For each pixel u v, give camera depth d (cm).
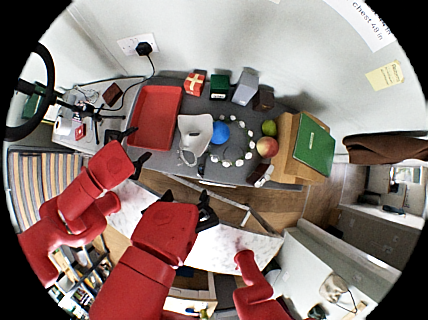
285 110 47.5
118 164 22.9
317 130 31.1
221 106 44.2
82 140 36.2
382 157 24.6
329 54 14.6
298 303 48.0
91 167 17.3
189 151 43.0
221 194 125.5
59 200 9.9
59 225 11.7
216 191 124.9
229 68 35.3
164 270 9.3
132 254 9.0
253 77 32.1
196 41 23.9
